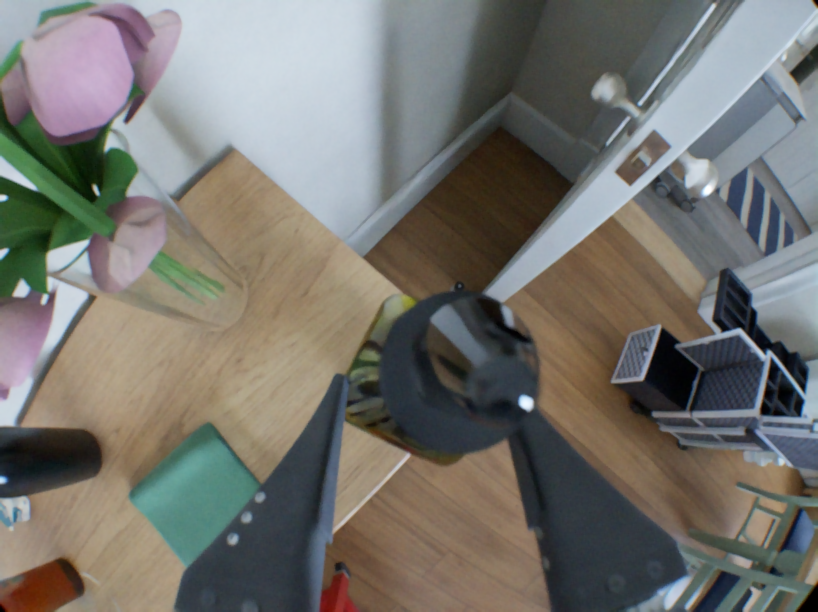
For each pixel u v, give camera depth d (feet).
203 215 1.311
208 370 1.161
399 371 0.254
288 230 1.308
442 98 2.847
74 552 0.868
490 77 3.276
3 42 0.310
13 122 0.346
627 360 3.383
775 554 1.633
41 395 1.057
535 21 2.921
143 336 1.174
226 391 1.147
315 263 1.280
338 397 0.407
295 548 0.235
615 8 2.234
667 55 2.202
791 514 2.031
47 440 0.737
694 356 2.741
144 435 1.076
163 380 1.138
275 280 1.257
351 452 1.121
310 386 1.170
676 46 2.049
